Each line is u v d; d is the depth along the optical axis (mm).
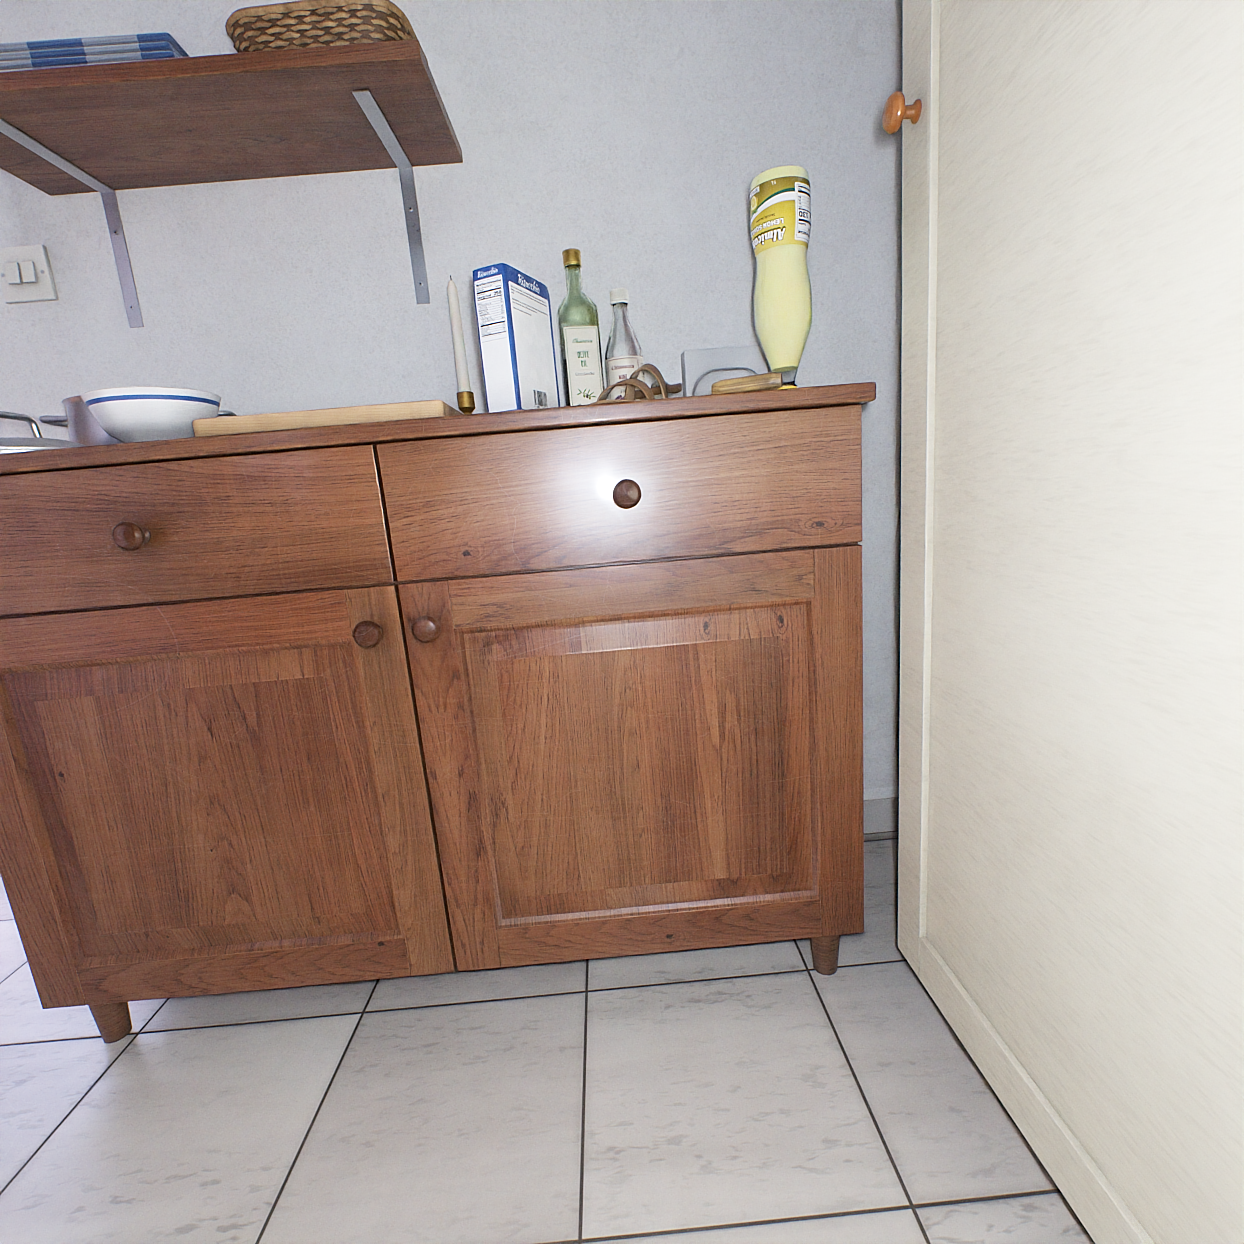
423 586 803
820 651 837
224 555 787
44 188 1058
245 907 885
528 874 889
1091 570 485
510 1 1050
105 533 777
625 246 1131
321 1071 889
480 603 810
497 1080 853
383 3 856
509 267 764
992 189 560
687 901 914
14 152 954
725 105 1091
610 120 1090
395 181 1098
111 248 1103
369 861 881
